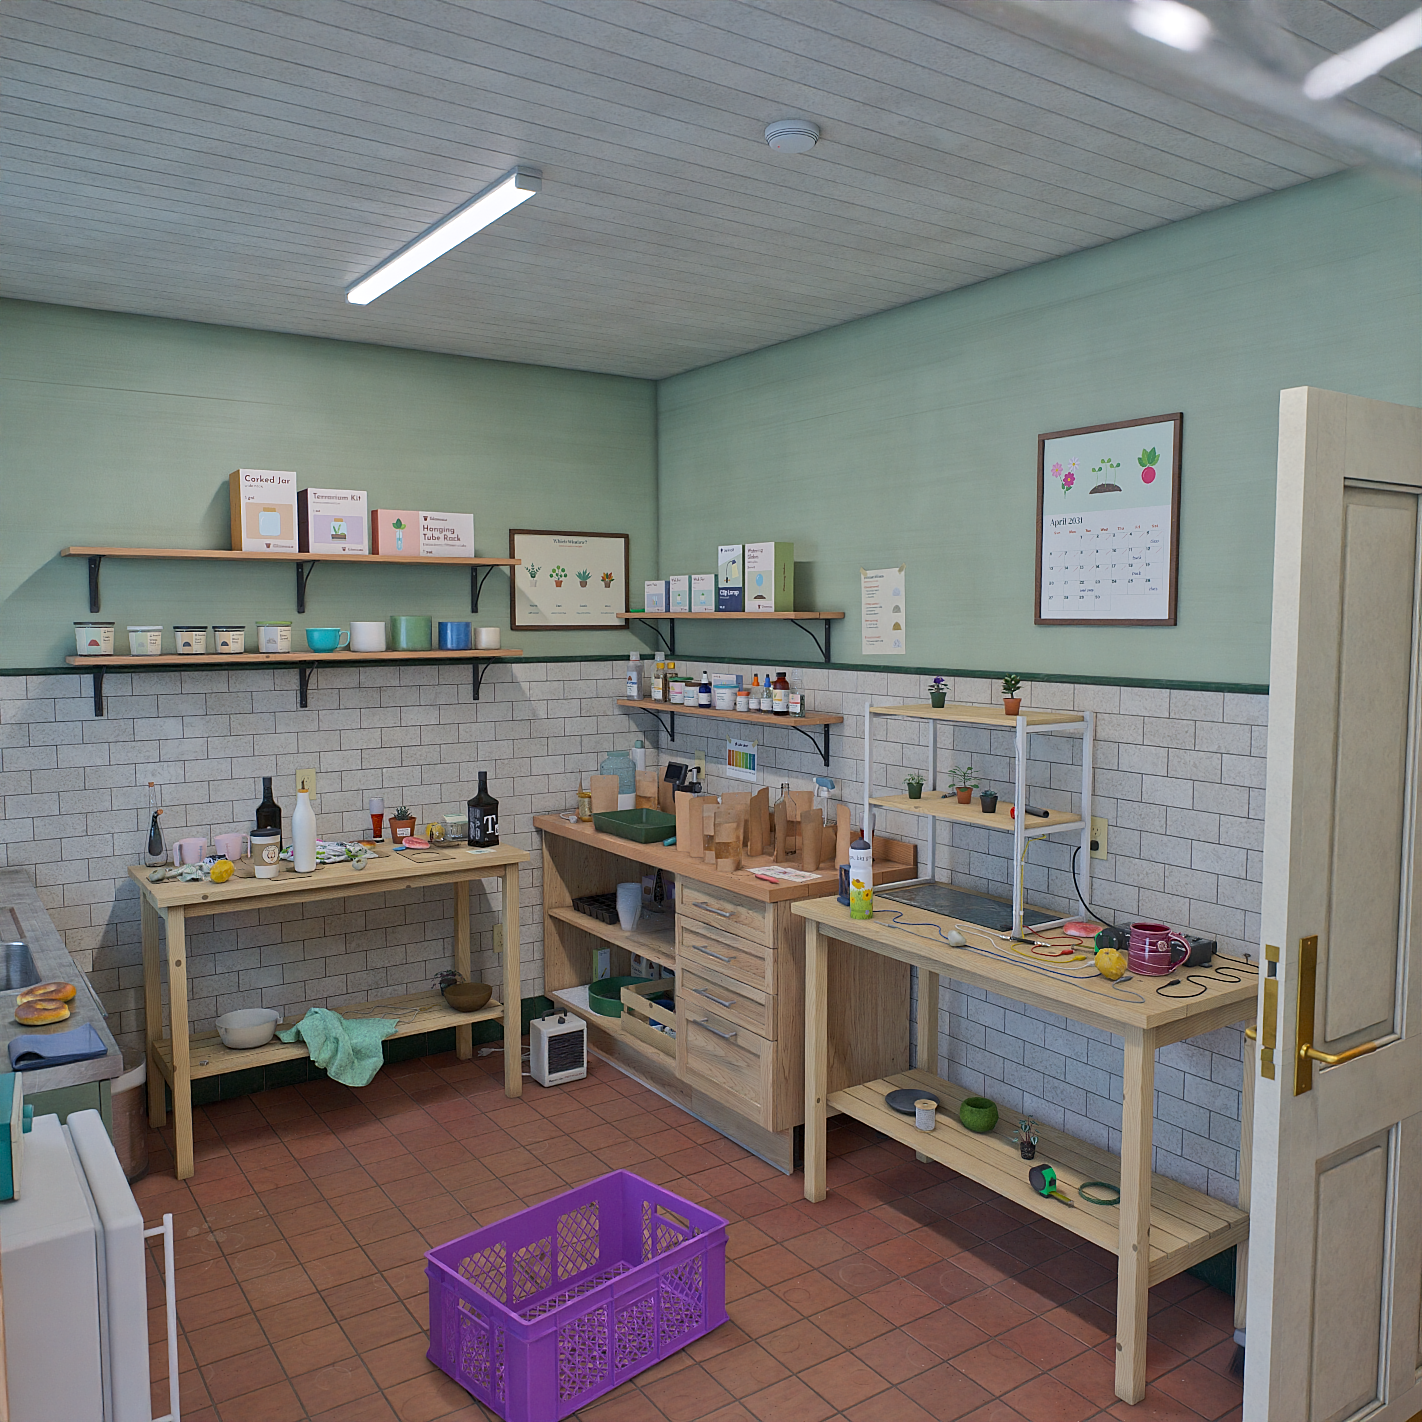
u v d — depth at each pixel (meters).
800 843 4.174
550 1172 3.708
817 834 3.849
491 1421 2.567
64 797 3.916
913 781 3.523
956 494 3.685
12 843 3.841
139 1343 1.769
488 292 3.679
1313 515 1.880
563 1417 2.559
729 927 3.775
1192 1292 3.049
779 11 1.967
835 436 4.140
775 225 3.048
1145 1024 2.501
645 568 5.098
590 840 4.470
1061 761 3.397
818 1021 3.473
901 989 3.903
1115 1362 2.767
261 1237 3.322
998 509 3.549
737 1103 3.784
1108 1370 2.735
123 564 3.971
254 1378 2.708
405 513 4.270
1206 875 3.035
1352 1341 2.144
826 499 4.195
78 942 3.967
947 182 2.746
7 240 3.165
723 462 4.698
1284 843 1.912
